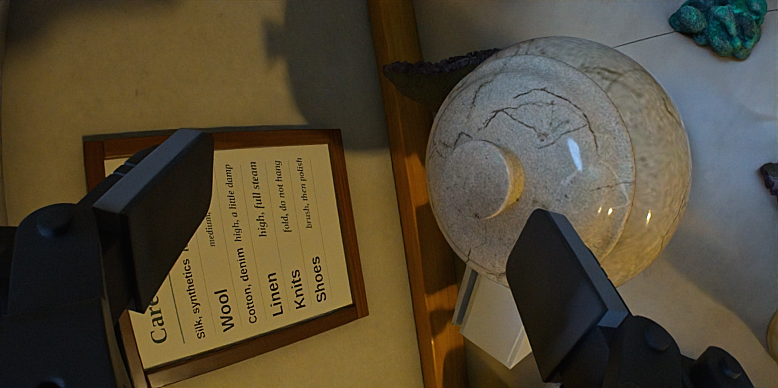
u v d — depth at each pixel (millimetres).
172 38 357
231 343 376
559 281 77
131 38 329
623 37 350
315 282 447
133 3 328
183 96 365
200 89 377
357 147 508
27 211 264
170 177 65
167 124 354
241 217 394
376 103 535
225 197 384
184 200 74
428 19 542
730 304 301
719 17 241
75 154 295
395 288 536
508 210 222
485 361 553
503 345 411
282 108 440
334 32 494
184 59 366
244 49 411
